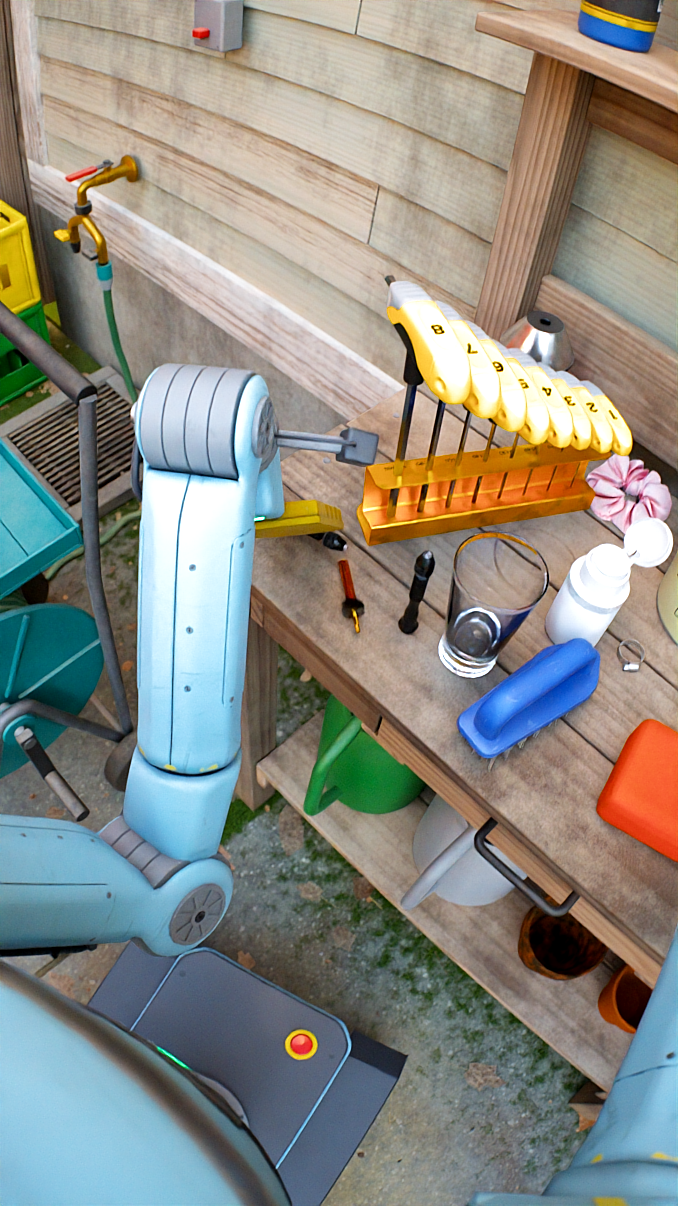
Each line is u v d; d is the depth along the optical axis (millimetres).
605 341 890
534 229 828
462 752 691
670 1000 339
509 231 856
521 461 781
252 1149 264
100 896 489
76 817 1181
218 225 1445
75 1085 169
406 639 756
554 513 857
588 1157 272
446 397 582
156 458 491
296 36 1004
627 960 701
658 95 518
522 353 724
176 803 549
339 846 1225
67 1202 136
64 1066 173
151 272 1688
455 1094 1193
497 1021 1278
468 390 578
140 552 521
